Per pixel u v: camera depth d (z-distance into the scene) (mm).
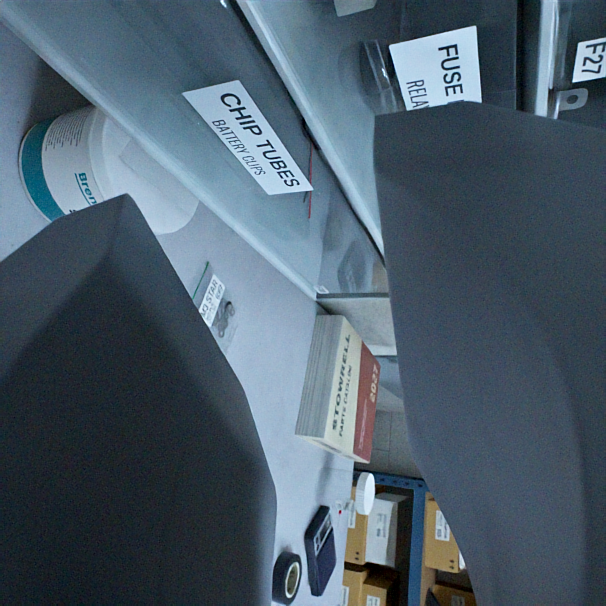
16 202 306
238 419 89
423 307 53
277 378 648
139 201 293
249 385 578
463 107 64
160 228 310
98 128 270
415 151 53
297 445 708
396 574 1945
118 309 51
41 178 298
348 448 776
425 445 83
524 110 223
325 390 710
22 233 309
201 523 66
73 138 281
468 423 53
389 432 2329
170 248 444
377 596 1779
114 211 63
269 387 626
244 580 78
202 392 70
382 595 1773
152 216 304
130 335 53
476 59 113
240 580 77
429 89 124
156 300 63
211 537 68
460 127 57
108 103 147
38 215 320
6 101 300
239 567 77
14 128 304
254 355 590
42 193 303
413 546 1719
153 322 58
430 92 125
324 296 300
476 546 70
